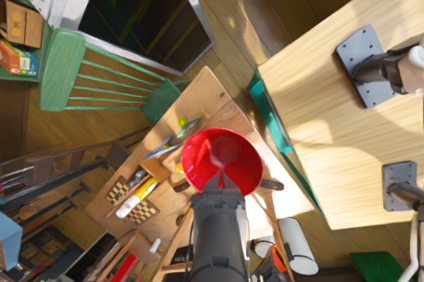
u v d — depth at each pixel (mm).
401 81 194
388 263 1233
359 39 260
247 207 547
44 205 3424
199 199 150
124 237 1005
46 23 1176
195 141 406
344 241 1404
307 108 339
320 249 1537
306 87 322
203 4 919
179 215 704
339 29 269
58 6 339
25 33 1153
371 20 253
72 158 871
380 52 254
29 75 1415
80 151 856
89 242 3666
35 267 3625
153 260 1035
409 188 320
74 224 3402
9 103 1718
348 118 325
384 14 246
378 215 403
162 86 768
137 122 1497
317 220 1387
